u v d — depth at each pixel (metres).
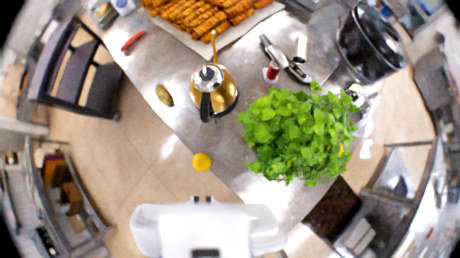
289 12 0.577
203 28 0.486
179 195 1.320
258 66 0.543
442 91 0.758
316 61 0.513
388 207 1.042
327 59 0.515
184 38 0.563
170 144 1.373
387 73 0.401
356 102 0.340
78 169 1.358
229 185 0.500
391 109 1.368
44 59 0.403
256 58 0.547
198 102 0.426
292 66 0.512
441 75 0.656
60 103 0.593
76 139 1.405
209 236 0.087
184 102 0.533
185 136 0.520
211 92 0.384
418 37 0.967
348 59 0.518
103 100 1.242
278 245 0.146
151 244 0.130
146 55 0.563
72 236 0.849
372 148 1.324
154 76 0.549
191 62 0.551
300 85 0.533
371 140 1.334
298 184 0.495
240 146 0.513
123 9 0.552
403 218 0.583
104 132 1.402
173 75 0.547
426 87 1.123
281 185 0.496
